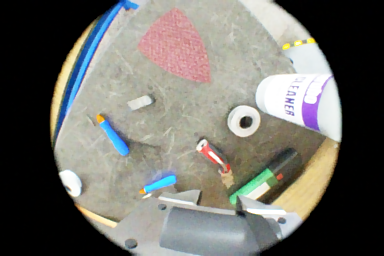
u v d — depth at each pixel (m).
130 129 0.260
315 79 0.147
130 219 0.067
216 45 0.234
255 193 0.323
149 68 0.231
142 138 0.270
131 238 0.051
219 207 0.364
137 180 0.299
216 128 0.285
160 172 0.300
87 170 0.275
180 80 0.245
